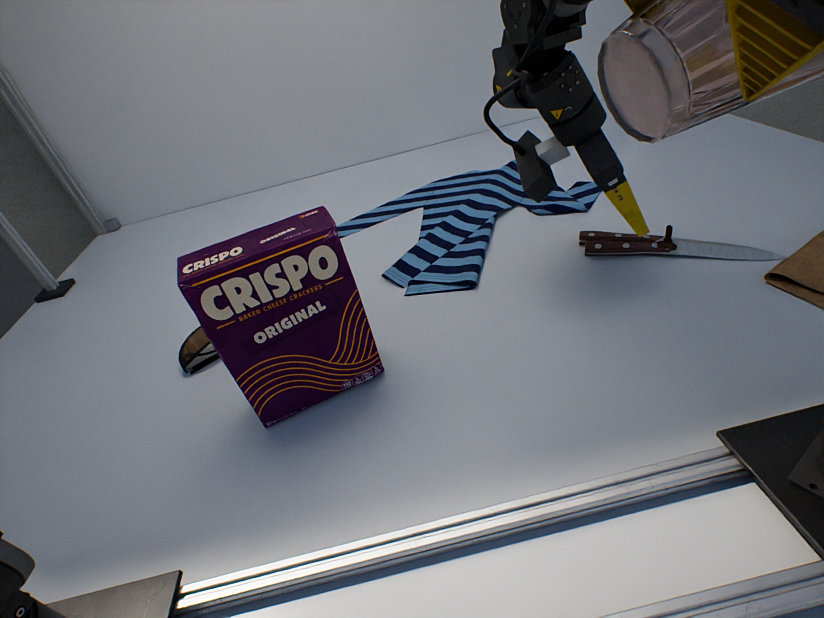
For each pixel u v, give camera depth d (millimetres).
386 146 1239
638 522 372
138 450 556
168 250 1046
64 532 483
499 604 346
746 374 462
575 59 474
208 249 462
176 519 466
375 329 649
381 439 493
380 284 741
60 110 1080
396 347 608
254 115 1147
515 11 461
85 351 768
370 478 457
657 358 502
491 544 382
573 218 780
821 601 302
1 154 1269
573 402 479
